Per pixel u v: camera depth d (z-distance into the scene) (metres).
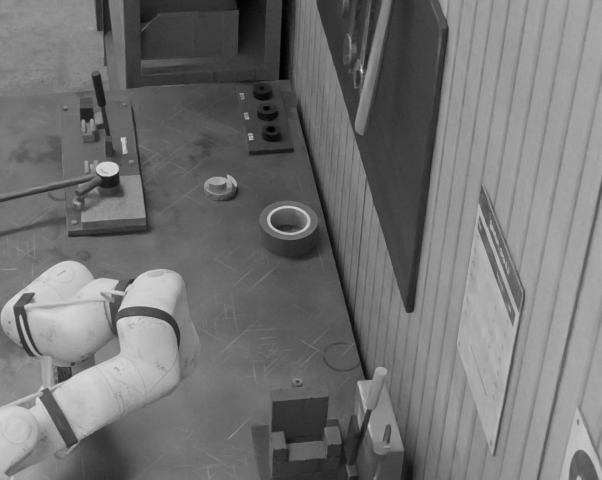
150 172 3.368
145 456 2.788
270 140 3.441
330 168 3.290
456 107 2.217
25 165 3.366
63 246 3.183
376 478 2.446
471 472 2.277
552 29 1.768
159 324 2.315
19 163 3.370
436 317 2.428
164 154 3.415
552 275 1.831
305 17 3.476
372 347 2.965
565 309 1.792
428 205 2.429
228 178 3.358
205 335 3.016
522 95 1.899
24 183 3.323
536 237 1.883
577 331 1.755
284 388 2.924
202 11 3.657
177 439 2.821
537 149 1.855
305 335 3.028
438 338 2.425
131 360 2.322
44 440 2.309
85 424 2.292
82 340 2.538
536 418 1.935
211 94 3.582
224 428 2.845
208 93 3.584
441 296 2.386
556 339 1.833
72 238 3.202
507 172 1.986
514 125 1.941
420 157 2.403
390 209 2.650
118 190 3.259
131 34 3.595
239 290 3.112
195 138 3.461
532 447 1.961
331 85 3.209
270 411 2.776
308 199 3.326
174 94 3.576
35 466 2.760
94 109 3.497
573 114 1.717
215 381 2.929
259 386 2.925
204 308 3.070
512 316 1.991
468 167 2.175
